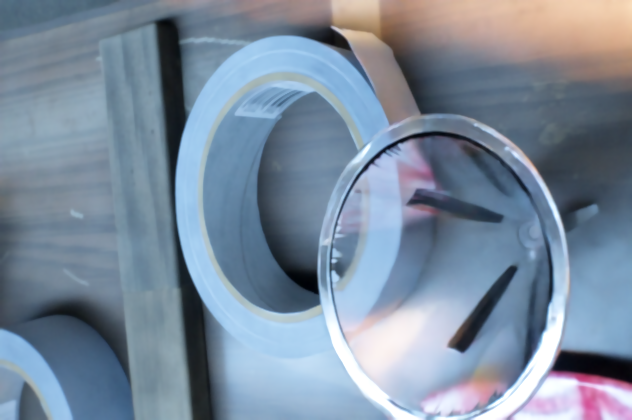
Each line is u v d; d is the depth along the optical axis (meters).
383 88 0.311
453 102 0.333
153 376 0.390
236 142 0.354
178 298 0.382
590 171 0.309
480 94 0.328
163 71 0.384
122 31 0.392
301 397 0.373
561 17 0.312
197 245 0.342
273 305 0.336
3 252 0.463
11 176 0.458
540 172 0.318
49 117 0.442
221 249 0.345
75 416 0.383
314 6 0.362
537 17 0.316
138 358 0.394
